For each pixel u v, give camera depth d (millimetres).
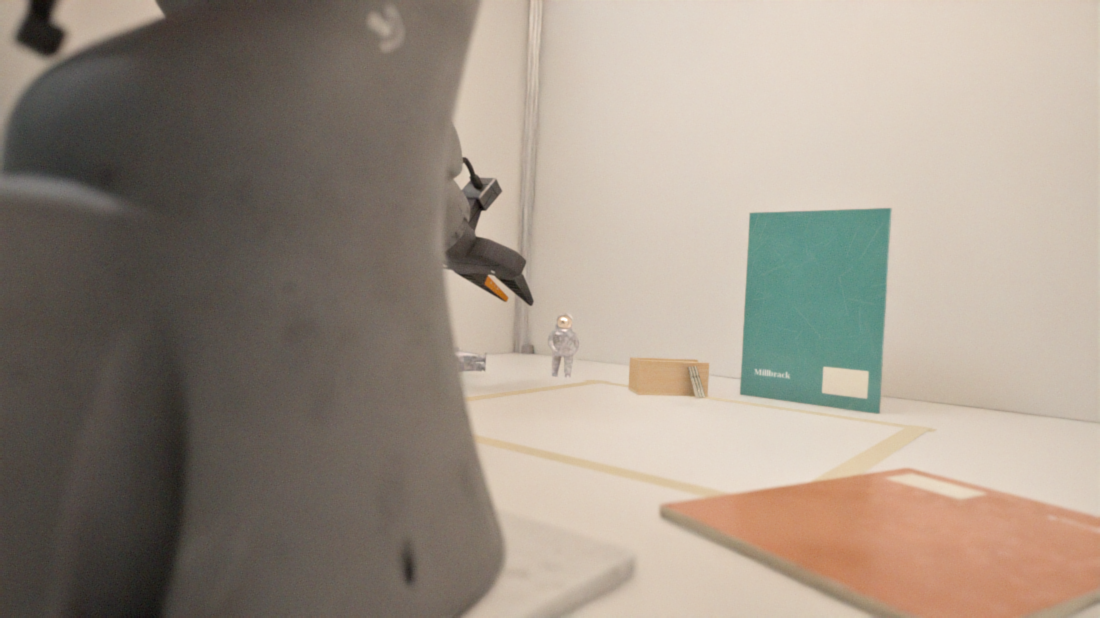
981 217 979
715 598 318
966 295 988
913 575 339
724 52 1211
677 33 1267
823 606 316
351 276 252
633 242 1316
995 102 971
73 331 215
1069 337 918
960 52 997
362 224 257
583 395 912
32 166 235
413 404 265
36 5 246
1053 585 336
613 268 1342
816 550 365
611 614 297
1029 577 345
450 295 1313
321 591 222
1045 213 935
